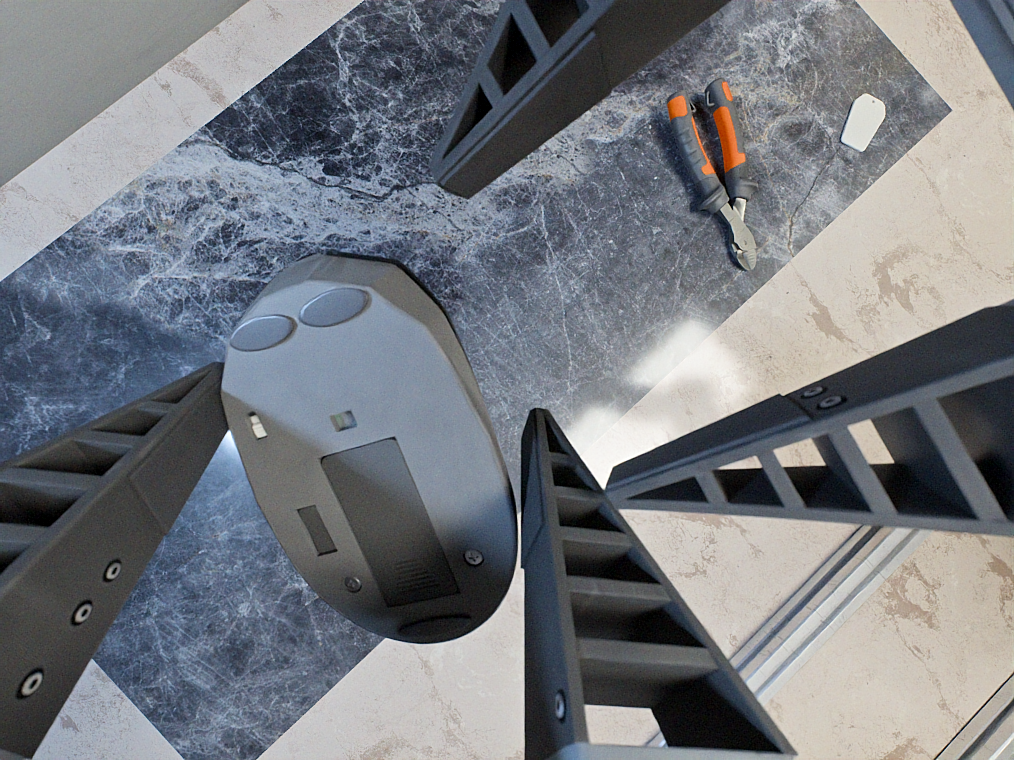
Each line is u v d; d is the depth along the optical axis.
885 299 0.460
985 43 0.076
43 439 0.400
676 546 0.434
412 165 0.433
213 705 0.398
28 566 0.064
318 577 0.116
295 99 0.429
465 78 0.441
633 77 0.452
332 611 0.408
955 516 0.064
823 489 0.078
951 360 0.065
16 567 0.063
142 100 0.422
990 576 0.452
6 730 0.064
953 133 0.474
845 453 0.068
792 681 0.435
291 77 0.430
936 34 0.478
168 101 0.423
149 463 0.084
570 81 0.080
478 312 0.430
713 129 0.455
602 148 0.446
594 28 0.072
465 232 0.433
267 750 0.401
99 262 0.410
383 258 0.103
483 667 0.417
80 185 0.414
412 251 0.429
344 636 0.408
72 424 0.402
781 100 0.461
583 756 0.058
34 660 0.067
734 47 0.460
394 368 0.097
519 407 0.428
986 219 0.471
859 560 0.416
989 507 0.062
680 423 0.440
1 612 0.060
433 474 0.103
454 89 0.439
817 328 0.454
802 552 0.441
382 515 0.108
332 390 0.100
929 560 0.449
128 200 0.415
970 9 0.075
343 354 0.097
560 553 0.082
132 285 0.411
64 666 0.073
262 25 0.432
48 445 0.081
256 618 0.404
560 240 0.439
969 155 0.473
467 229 0.434
